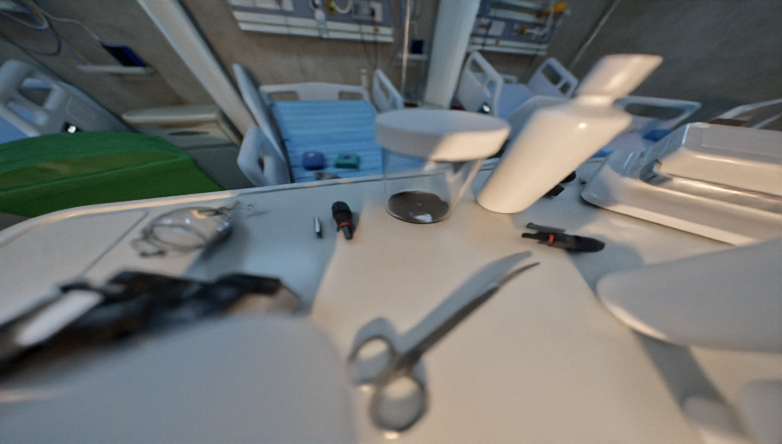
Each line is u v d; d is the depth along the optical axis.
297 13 1.084
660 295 0.087
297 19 1.101
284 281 0.120
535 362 0.091
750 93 1.304
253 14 1.033
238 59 1.190
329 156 1.007
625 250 0.151
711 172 0.160
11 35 0.881
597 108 0.101
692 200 0.177
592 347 0.097
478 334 0.100
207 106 1.298
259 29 1.070
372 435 0.071
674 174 0.174
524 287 0.122
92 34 0.888
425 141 0.090
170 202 0.183
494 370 0.088
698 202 0.175
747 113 0.673
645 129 1.295
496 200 0.170
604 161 0.235
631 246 0.155
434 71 1.549
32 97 1.051
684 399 0.081
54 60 0.975
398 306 0.110
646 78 1.646
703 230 0.160
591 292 0.121
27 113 0.937
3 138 0.846
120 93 1.147
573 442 0.071
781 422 0.054
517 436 0.072
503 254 0.144
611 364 0.091
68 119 0.881
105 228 0.152
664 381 0.087
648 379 0.087
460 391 0.082
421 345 0.092
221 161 1.331
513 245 0.152
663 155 0.175
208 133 1.179
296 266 0.129
